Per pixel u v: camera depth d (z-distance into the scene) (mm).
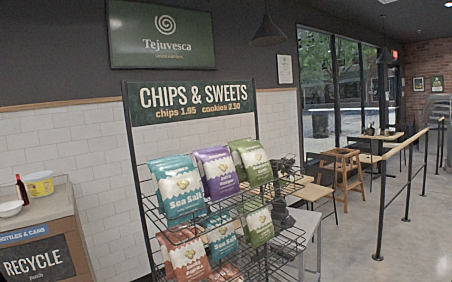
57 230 997
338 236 2326
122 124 1718
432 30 4250
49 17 1372
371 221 2511
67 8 1434
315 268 1905
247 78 2432
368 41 4232
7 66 1249
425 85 5423
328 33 3422
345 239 2256
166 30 1852
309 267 1928
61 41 1434
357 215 2690
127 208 1767
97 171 1626
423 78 5408
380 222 1848
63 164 1489
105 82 1628
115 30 1618
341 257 1995
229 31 2261
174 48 1904
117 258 1727
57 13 1399
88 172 1589
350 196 3235
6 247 859
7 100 1266
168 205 668
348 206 2948
